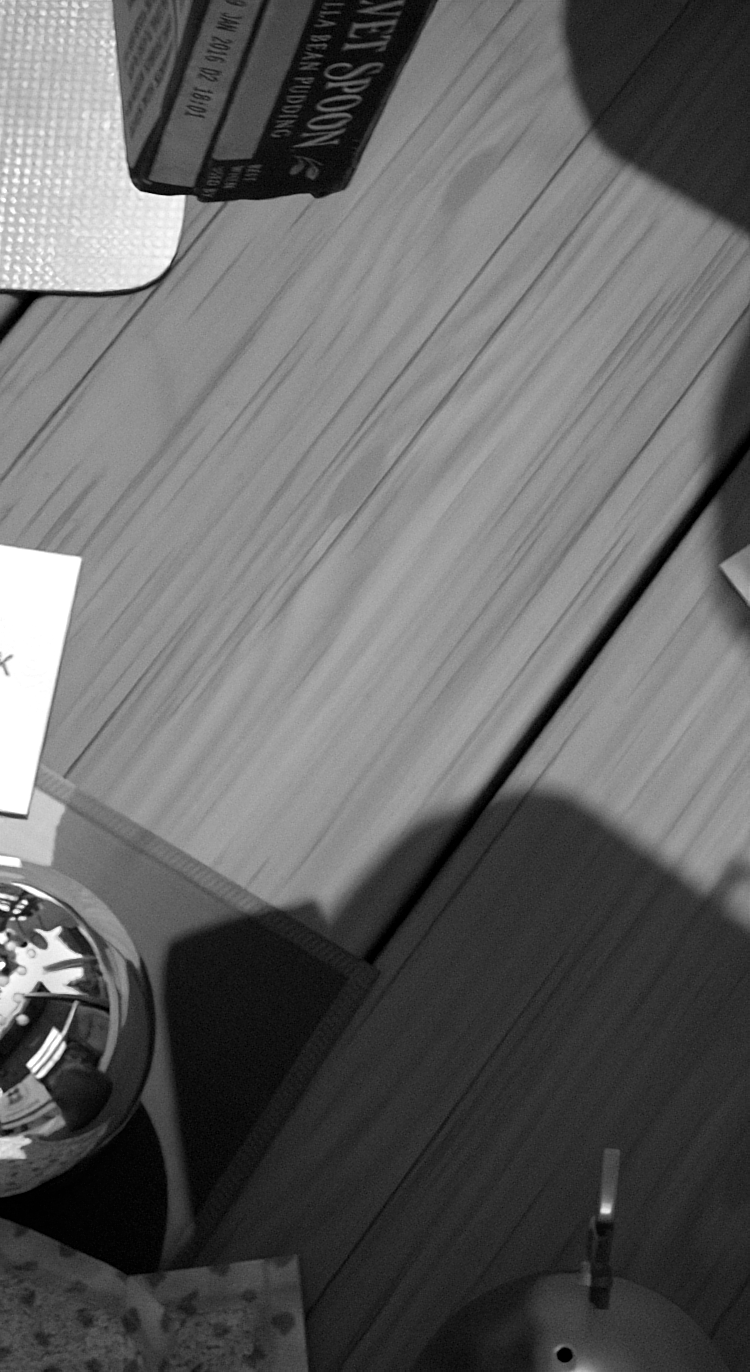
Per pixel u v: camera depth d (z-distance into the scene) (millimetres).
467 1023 726
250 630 758
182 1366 697
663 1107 718
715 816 741
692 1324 637
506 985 728
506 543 765
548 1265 707
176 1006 727
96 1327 677
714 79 806
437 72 808
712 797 743
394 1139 717
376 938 735
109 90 806
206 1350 698
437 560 763
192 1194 713
